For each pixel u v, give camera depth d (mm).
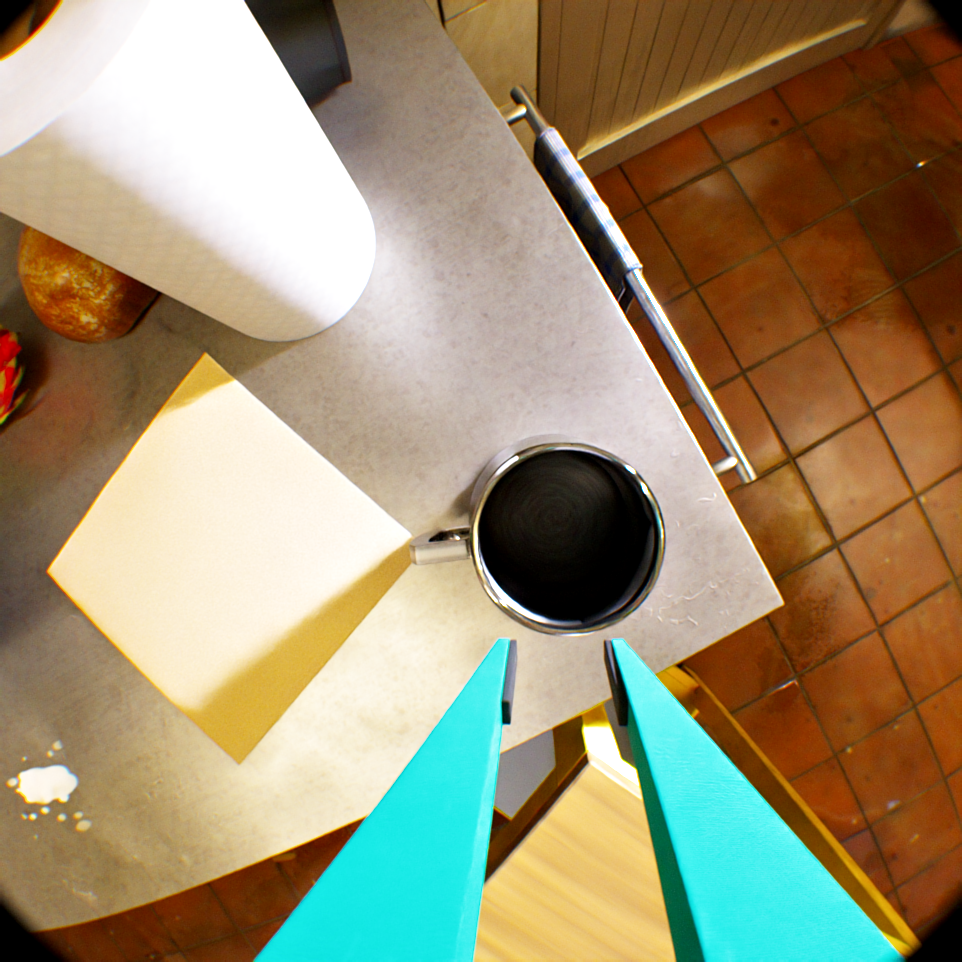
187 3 145
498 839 370
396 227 361
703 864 68
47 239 315
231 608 364
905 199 1092
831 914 56
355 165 364
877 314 1095
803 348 1108
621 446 348
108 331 355
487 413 355
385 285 361
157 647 369
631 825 325
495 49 642
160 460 369
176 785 369
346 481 361
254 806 364
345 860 71
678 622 344
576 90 810
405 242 361
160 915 1207
